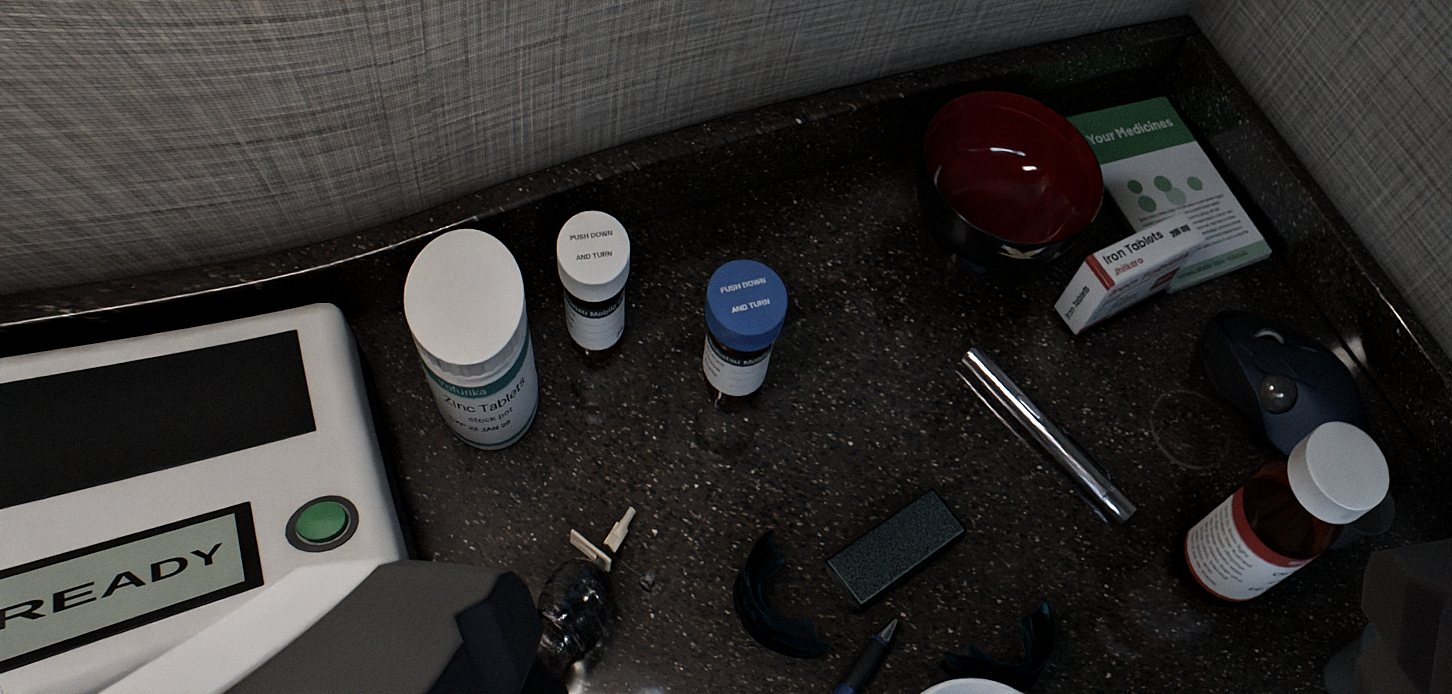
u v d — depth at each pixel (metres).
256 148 0.310
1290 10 0.774
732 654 0.448
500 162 0.440
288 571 0.283
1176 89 0.841
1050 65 0.728
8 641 0.250
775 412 0.539
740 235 0.586
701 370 0.526
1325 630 0.645
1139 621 0.586
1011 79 0.709
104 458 0.277
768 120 0.574
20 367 0.282
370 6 0.304
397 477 0.374
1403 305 0.768
